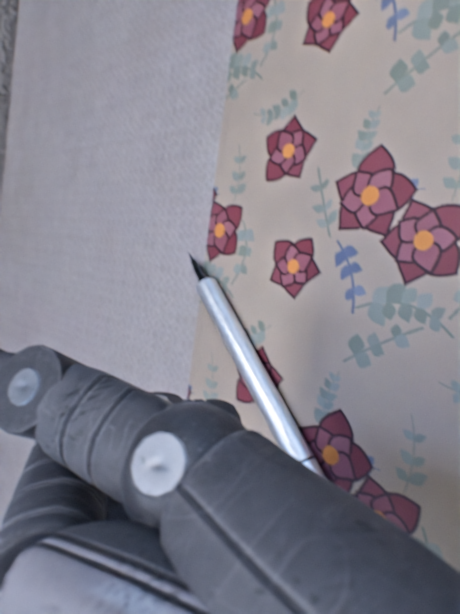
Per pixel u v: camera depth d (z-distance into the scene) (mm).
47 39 572
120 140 455
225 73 360
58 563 88
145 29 433
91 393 116
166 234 401
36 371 126
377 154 270
